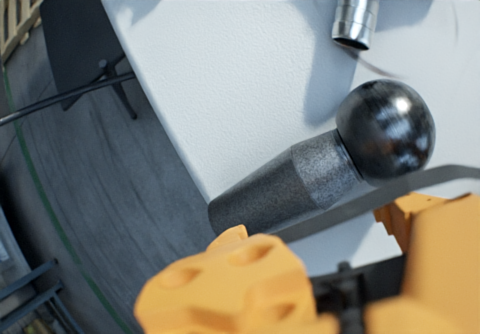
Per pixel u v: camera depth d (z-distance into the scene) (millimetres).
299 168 143
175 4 185
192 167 204
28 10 982
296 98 179
